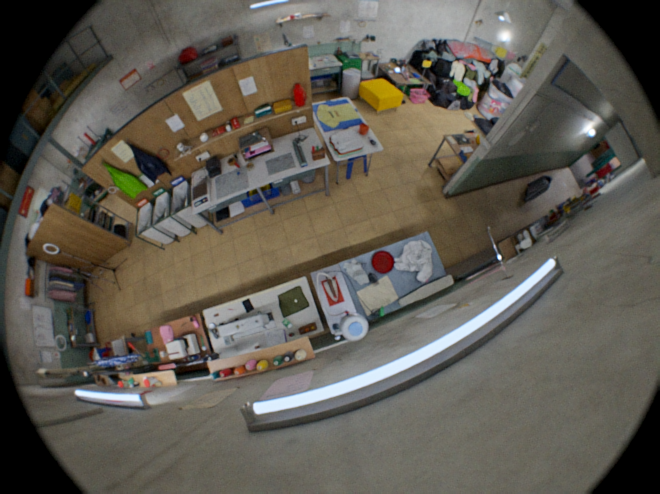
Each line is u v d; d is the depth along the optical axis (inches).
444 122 147.02
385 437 10.78
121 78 58.25
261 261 113.43
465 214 123.54
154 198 91.87
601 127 57.55
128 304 102.72
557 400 5.02
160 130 59.86
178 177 89.67
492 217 123.94
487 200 127.39
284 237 117.12
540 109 46.72
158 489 4.14
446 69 120.36
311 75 125.65
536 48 91.95
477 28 95.74
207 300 106.90
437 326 35.23
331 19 93.52
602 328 5.85
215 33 74.30
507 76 126.59
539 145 80.35
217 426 17.32
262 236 117.10
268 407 16.87
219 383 43.15
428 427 10.03
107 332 94.89
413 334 37.57
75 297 84.41
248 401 26.19
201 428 16.58
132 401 26.78
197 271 111.01
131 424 14.28
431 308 56.67
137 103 87.67
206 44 79.37
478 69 125.72
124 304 102.43
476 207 125.35
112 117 79.69
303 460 10.08
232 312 77.39
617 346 3.48
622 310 4.72
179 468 7.70
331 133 101.75
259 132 87.47
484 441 6.20
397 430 11.14
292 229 118.38
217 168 89.72
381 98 126.48
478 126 78.64
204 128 72.76
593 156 182.24
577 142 84.36
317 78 136.15
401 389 17.30
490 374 12.25
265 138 86.28
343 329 42.73
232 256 113.82
